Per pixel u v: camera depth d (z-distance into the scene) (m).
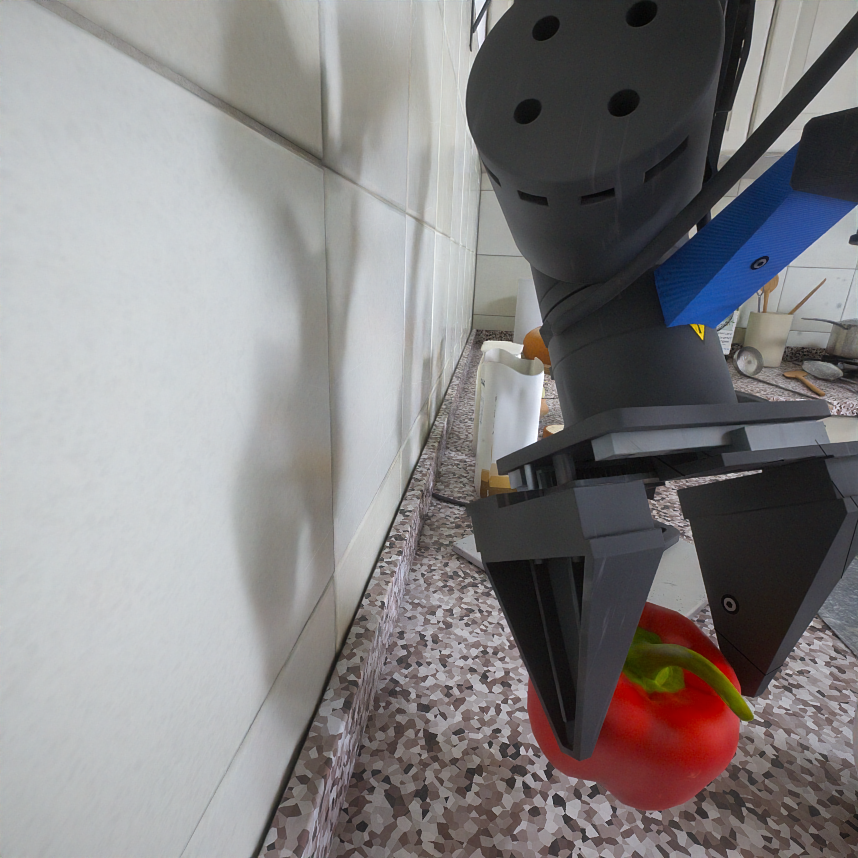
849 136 0.114
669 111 0.111
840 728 0.310
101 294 0.096
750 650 0.205
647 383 0.169
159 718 0.124
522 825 0.249
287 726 0.218
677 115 0.111
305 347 0.203
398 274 0.384
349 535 0.297
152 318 0.111
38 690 0.089
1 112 0.074
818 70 0.107
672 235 0.129
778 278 1.581
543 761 0.282
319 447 0.230
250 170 0.148
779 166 0.133
